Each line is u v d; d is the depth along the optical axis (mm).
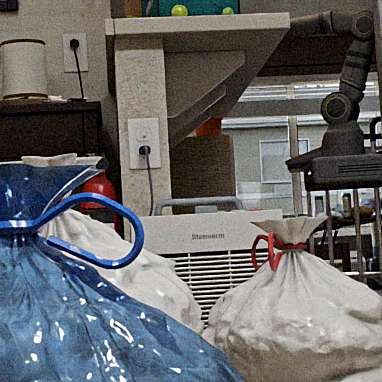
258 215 1935
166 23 2202
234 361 1545
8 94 2690
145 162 2211
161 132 2223
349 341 1485
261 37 2298
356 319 1539
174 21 2204
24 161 1248
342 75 2982
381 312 1606
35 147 2545
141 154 2202
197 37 2261
